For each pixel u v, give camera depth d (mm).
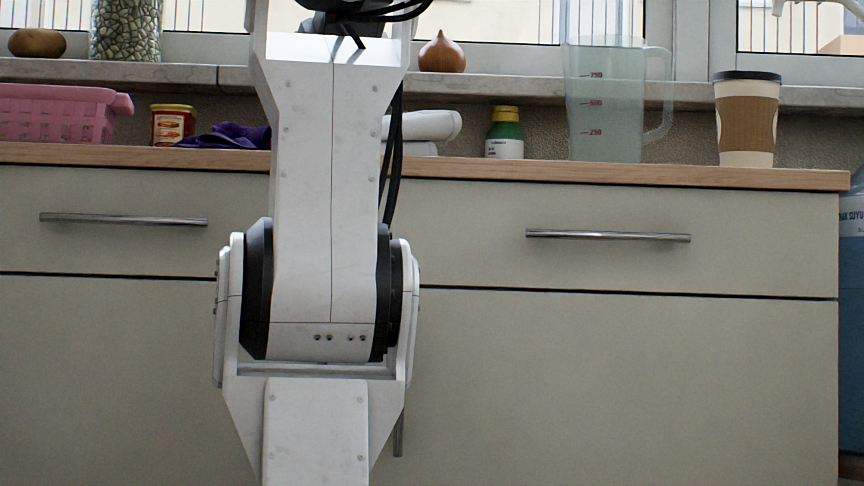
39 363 2151
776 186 2205
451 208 2196
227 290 1774
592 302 2186
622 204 2205
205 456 2143
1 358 2150
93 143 2266
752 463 2166
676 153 2615
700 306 2191
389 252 1788
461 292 2182
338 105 1797
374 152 1799
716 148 2618
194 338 2162
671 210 2206
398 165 1918
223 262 1785
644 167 2202
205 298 2169
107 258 2172
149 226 2179
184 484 2137
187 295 2169
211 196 2187
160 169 2207
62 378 2149
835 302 2198
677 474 2161
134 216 2144
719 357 2183
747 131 2387
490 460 2155
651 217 2204
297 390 1778
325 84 1797
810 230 2209
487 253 2190
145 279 2170
